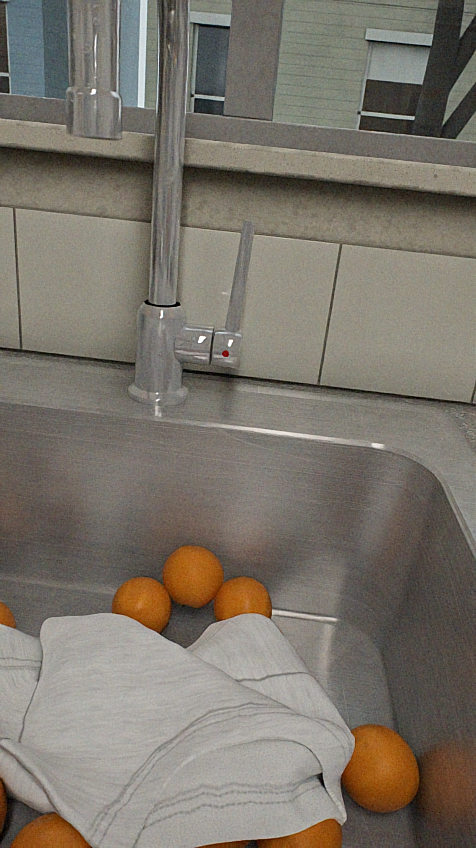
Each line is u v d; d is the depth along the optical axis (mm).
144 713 384
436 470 456
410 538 479
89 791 337
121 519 527
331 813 333
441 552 416
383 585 508
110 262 566
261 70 553
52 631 451
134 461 508
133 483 515
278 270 556
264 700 375
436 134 4482
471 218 528
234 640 437
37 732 386
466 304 554
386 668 489
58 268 572
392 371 585
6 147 536
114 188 542
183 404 522
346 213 535
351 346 579
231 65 553
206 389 559
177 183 460
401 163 496
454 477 446
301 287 560
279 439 491
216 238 549
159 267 482
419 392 591
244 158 503
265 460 498
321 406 548
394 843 370
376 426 519
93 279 573
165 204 463
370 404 563
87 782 344
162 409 508
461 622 362
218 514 518
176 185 460
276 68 566
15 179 546
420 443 495
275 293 564
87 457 510
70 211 554
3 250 569
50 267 572
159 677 396
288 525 517
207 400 535
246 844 337
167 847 314
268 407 534
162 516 523
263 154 501
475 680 331
